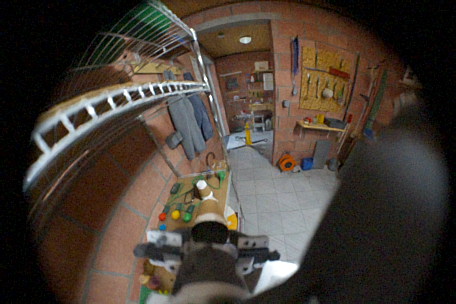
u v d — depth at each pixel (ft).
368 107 2.200
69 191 0.360
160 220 1.620
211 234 0.509
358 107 2.454
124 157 1.102
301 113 3.571
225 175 2.140
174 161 2.380
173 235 0.328
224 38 2.456
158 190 1.856
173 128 2.241
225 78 6.496
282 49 1.662
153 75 1.181
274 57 1.958
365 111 2.332
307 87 2.591
